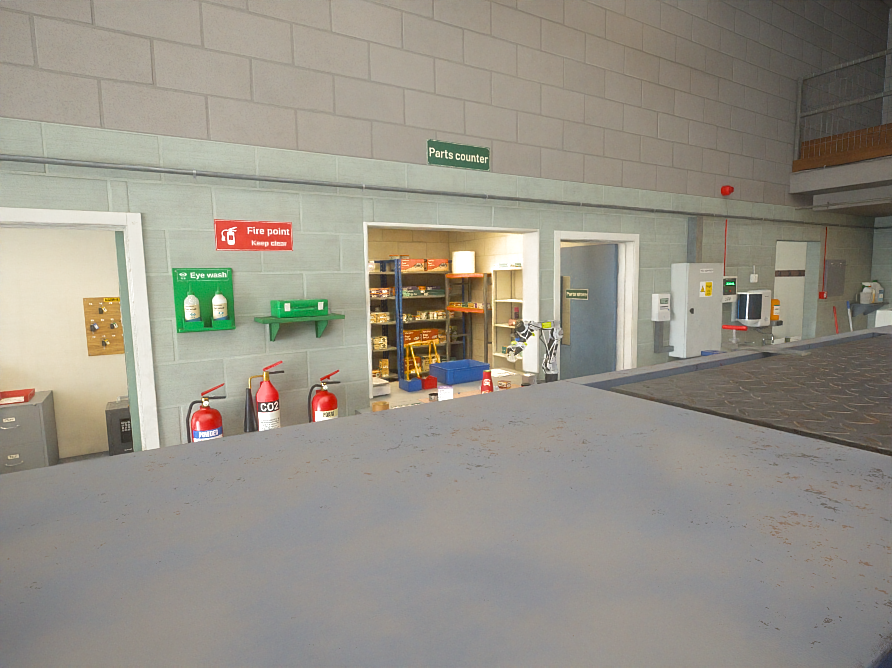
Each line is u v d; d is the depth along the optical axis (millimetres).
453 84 3243
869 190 5405
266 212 2709
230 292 2639
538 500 444
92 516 430
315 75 2785
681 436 609
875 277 6842
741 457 537
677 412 714
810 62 5573
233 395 2697
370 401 3259
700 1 4483
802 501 432
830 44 5774
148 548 376
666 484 472
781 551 356
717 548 361
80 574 345
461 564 347
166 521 418
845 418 666
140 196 2404
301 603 309
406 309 6953
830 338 1448
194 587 327
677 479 483
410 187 3143
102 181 2322
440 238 7143
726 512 415
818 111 5279
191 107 2485
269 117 2678
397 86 3045
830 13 5716
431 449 581
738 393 814
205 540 386
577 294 4771
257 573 342
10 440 4349
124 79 2333
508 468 519
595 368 4663
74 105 2246
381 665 258
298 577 336
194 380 2592
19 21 2127
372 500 450
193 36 2464
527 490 465
